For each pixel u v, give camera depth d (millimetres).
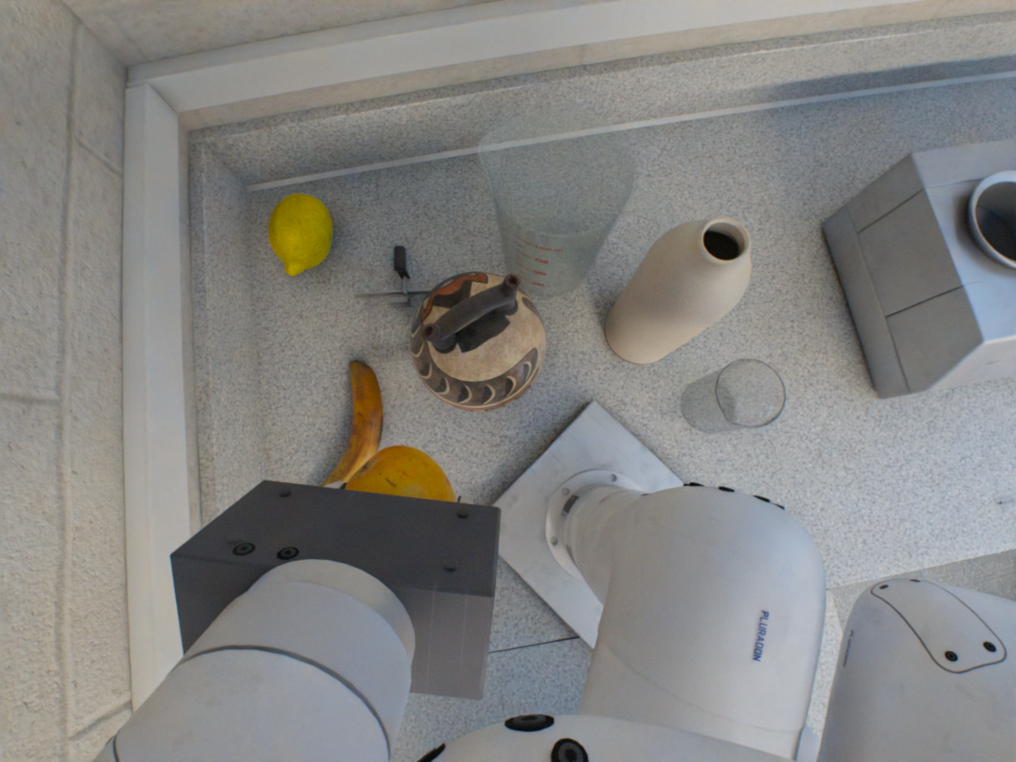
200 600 169
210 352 447
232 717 100
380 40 409
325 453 515
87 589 293
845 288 528
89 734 275
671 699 171
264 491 217
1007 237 437
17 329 277
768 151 576
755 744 161
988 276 394
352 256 559
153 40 393
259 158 533
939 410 511
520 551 474
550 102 526
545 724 66
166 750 92
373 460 276
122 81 403
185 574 166
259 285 555
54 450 288
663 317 378
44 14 328
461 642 170
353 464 482
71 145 338
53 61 331
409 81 486
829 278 543
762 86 553
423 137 547
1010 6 503
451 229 564
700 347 530
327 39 409
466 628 168
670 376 524
